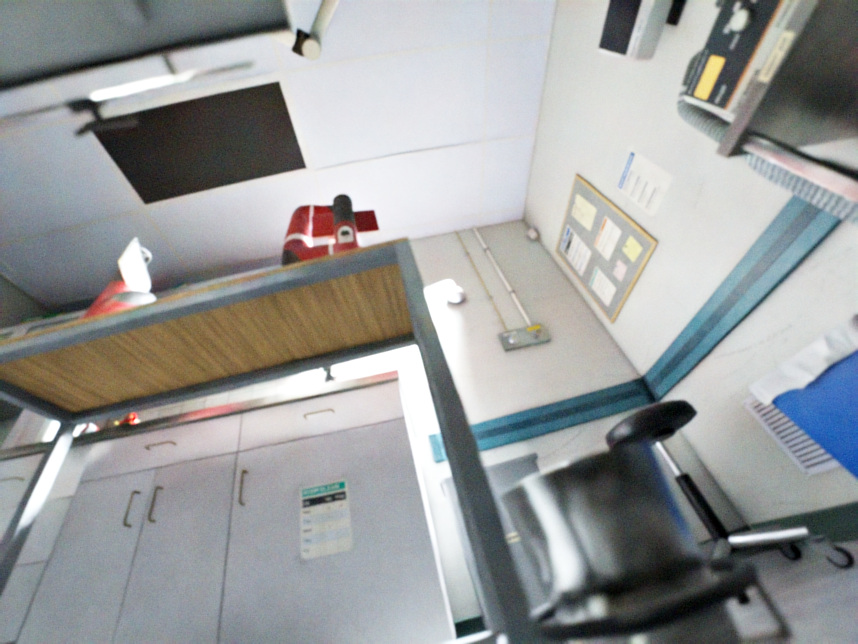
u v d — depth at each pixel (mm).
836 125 690
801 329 966
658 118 1311
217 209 2241
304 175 2202
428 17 1687
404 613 769
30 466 1097
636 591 381
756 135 656
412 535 886
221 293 751
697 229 1261
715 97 785
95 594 830
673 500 457
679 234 1350
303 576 838
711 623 356
